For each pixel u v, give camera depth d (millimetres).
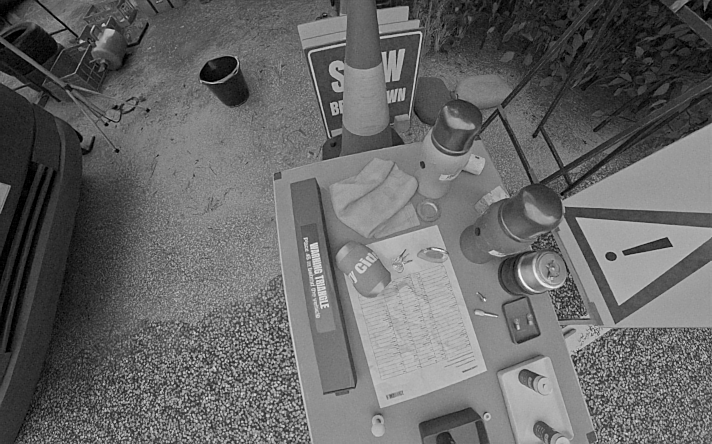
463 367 416
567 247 906
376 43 518
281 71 1569
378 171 524
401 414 393
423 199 527
